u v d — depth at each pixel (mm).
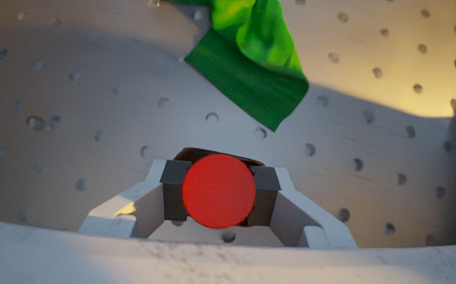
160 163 96
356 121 252
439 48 264
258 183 90
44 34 263
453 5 274
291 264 51
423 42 265
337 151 248
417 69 260
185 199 67
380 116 253
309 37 264
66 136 248
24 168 244
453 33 268
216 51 253
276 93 253
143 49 261
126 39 262
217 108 253
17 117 251
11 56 260
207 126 250
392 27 267
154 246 53
